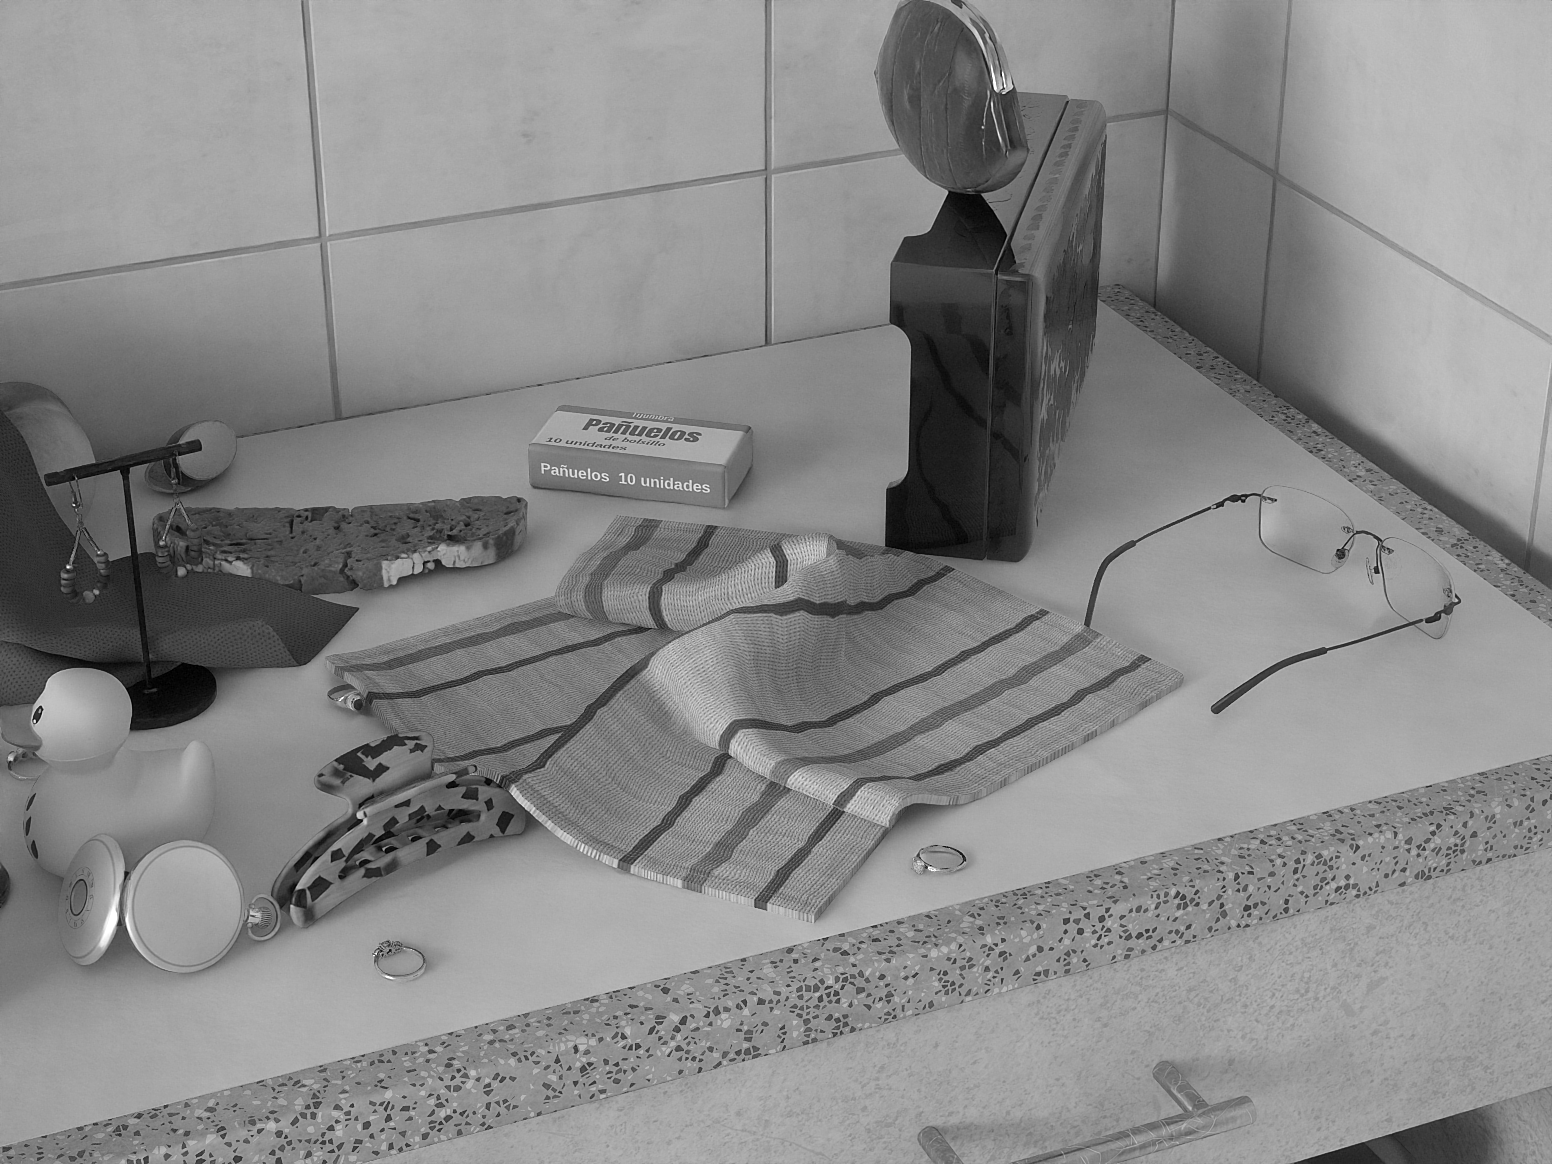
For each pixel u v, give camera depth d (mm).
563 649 1361
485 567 1440
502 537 1432
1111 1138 1217
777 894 1186
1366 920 1278
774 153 1632
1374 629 1387
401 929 1171
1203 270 1722
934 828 1236
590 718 1261
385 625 1388
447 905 1186
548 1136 1146
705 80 1596
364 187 1543
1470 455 1513
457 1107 1098
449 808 1199
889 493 1440
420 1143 1098
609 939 1166
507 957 1155
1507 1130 1511
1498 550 1506
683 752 1279
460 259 1583
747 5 1587
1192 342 1683
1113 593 1418
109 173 1485
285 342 1563
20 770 1275
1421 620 1337
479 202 1573
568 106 1570
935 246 1402
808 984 1143
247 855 1218
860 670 1343
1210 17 1663
